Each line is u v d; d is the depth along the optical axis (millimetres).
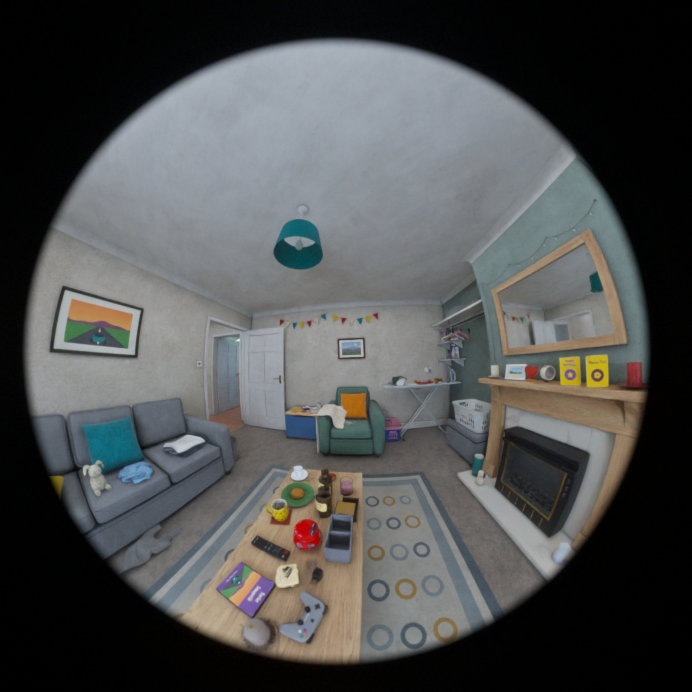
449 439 1637
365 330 2725
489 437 1018
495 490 710
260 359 2786
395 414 2511
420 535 598
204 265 1307
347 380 2689
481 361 1624
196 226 810
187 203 597
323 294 2415
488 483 812
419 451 1684
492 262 984
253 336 2856
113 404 665
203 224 817
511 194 477
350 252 1425
